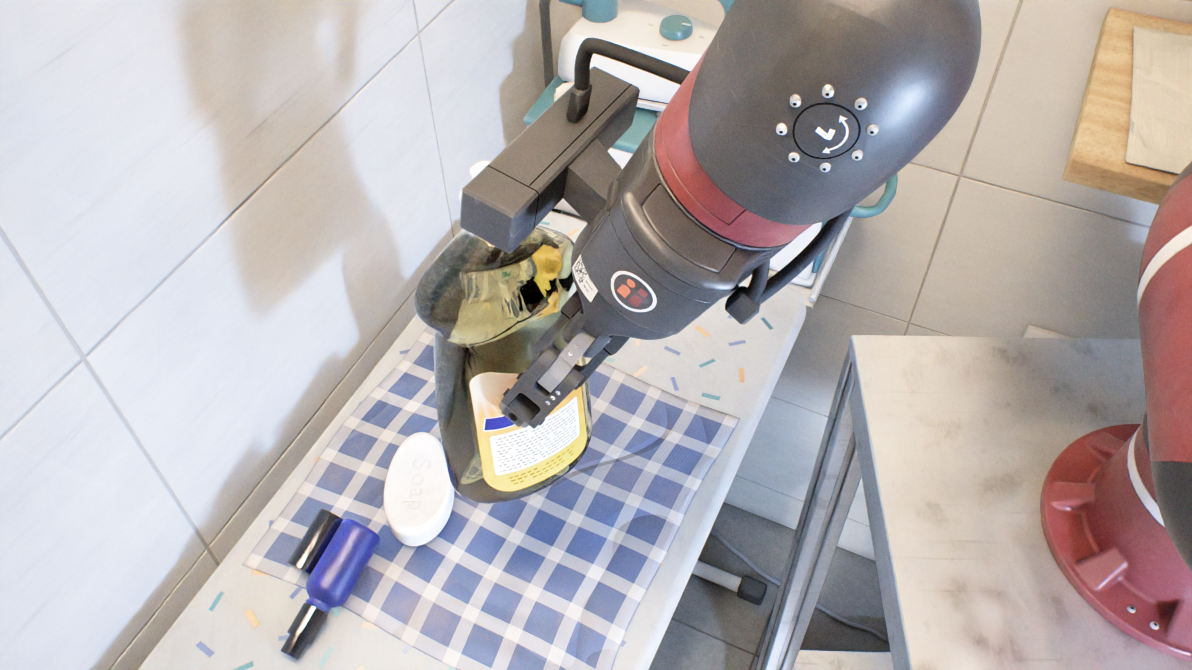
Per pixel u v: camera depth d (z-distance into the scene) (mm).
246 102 685
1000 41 971
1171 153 760
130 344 658
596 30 968
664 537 780
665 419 854
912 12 332
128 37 576
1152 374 502
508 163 466
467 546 779
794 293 950
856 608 1670
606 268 433
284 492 814
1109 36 871
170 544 768
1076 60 951
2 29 503
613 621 736
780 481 1679
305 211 789
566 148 479
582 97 481
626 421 854
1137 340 917
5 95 516
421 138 916
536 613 741
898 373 897
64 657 699
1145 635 724
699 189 407
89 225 595
